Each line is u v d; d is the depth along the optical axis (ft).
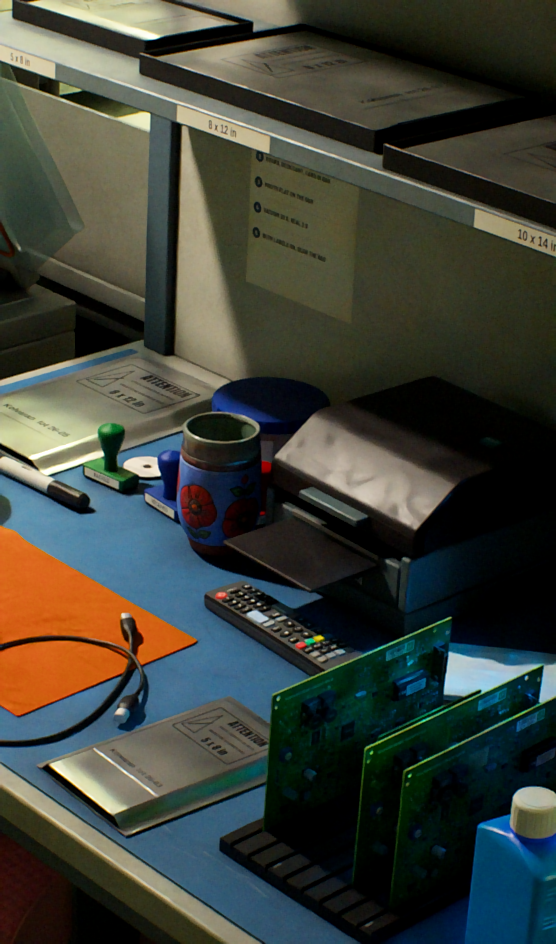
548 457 7.069
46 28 7.788
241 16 8.082
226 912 5.604
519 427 7.209
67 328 9.198
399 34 7.625
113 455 7.786
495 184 6.156
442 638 6.118
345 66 7.229
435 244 7.757
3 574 7.187
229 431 7.399
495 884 5.172
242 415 7.366
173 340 8.948
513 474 6.980
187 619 6.985
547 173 6.268
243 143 6.828
